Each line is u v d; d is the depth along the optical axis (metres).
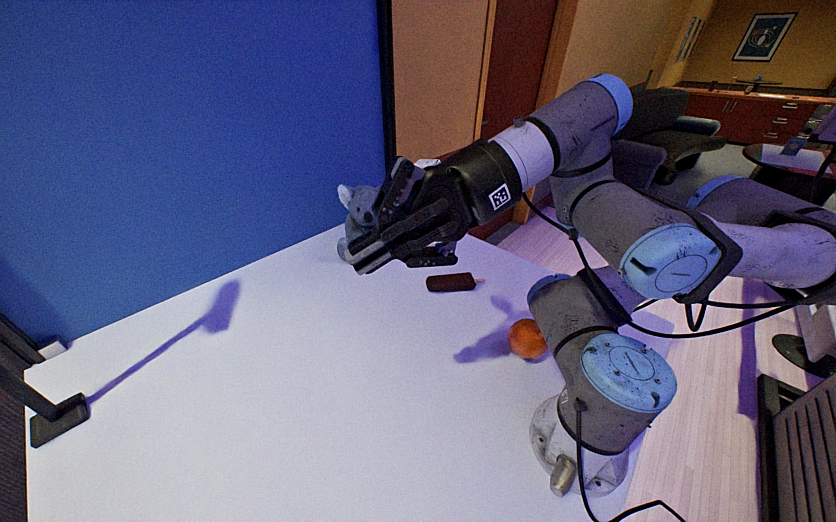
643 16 3.036
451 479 0.416
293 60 0.696
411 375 0.545
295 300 0.701
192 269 0.716
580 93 0.282
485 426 0.474
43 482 0.410
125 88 0.521
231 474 0.419
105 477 0.415
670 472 1.178
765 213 0.327
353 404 0.501
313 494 0.401
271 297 0.709
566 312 0.416
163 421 0.477
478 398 0.511
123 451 0.442
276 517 0.382
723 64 7.282
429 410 0.494
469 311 0.676
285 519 0.380
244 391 0.519
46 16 0.436
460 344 0.602
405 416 0.486
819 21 6.193
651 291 0.241
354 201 0.776
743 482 1.152
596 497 0.400
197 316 0.659
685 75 7.782
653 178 2.977
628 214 0.259
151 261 0.649
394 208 0.268
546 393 0.519
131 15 0.494
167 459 0.434
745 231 0.261
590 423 0.352
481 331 0.630
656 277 0.232
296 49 0.692
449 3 1.121
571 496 0.401
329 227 0.966
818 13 6.162
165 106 0.567
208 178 0.665
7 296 0.516
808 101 4.361
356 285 0.746
